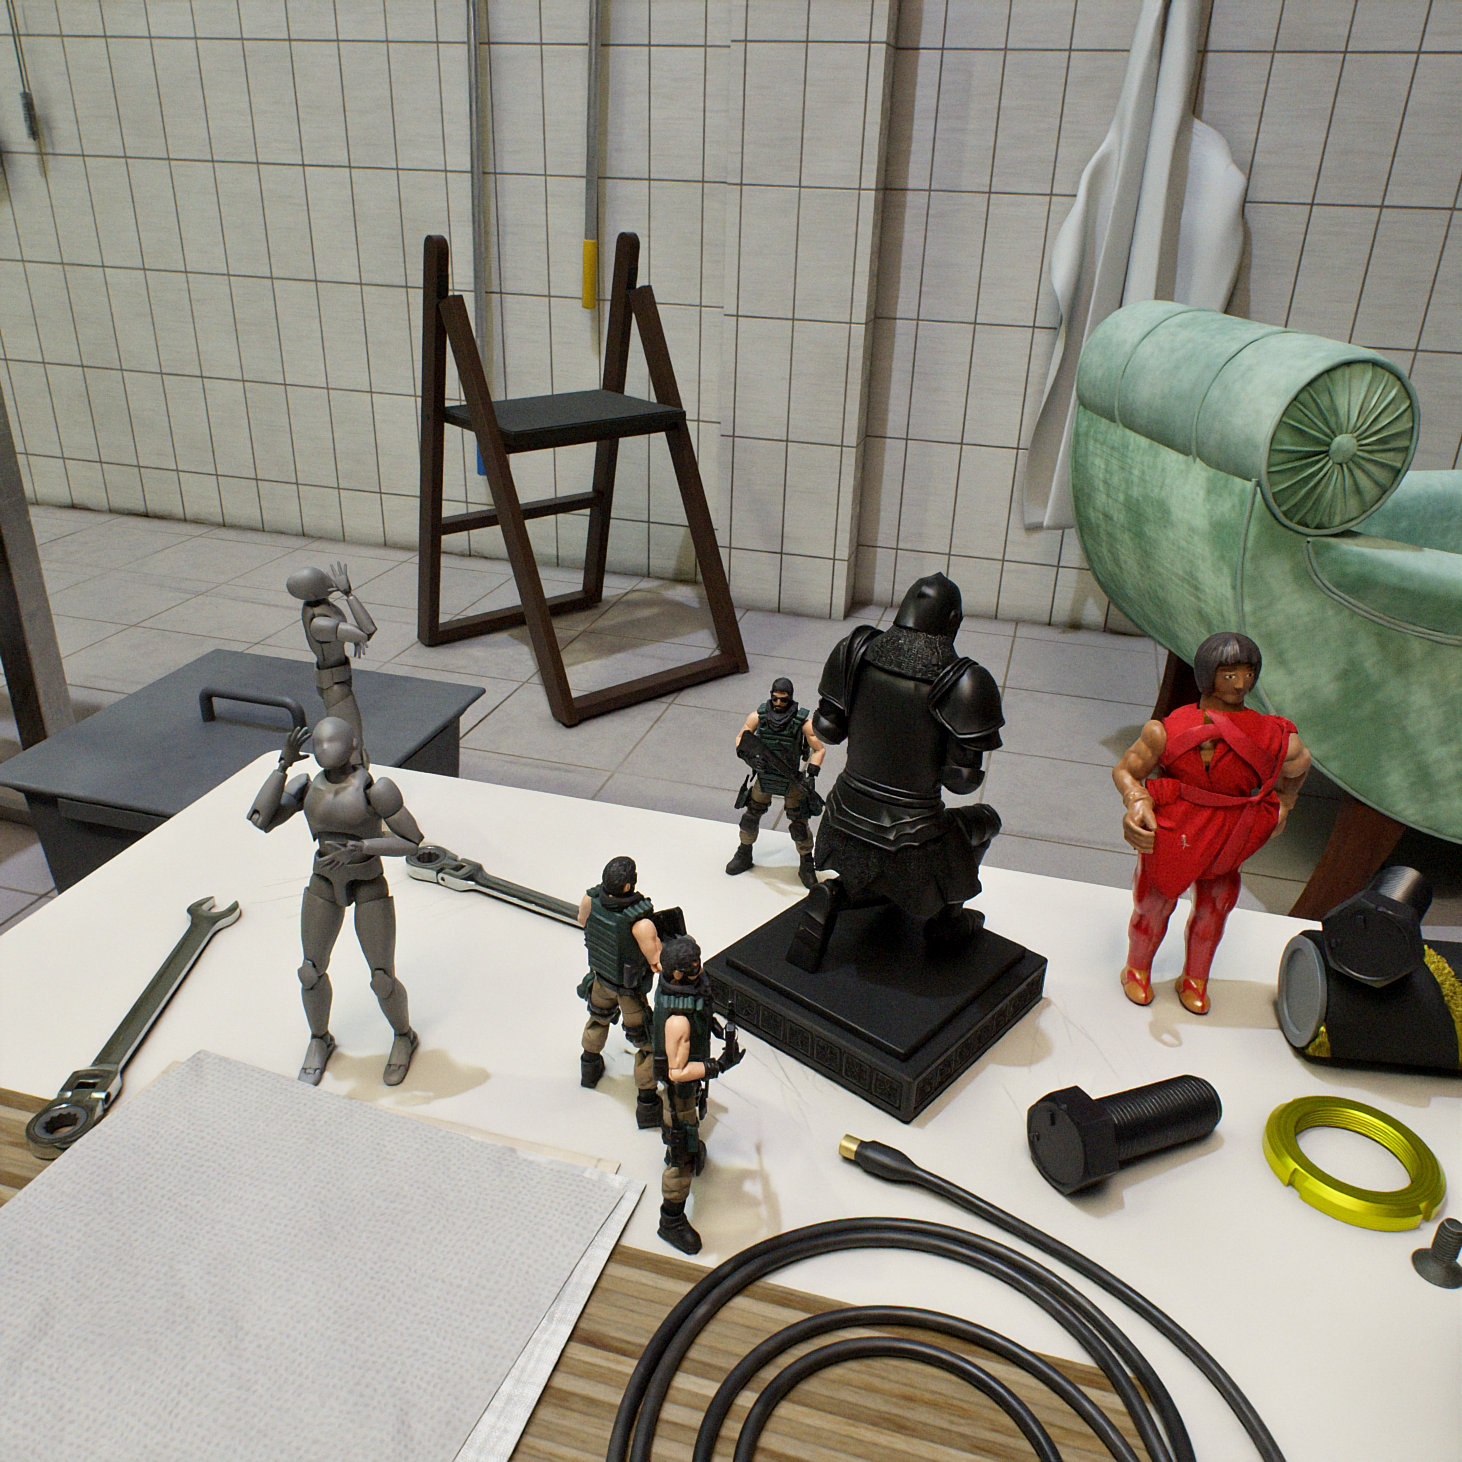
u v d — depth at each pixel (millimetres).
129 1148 423
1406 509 1960
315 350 2996
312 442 3101
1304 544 1430
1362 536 1460
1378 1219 413
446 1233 394
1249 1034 506
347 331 2952
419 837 432
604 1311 375
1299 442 1374
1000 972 498
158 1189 408
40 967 523
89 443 3288
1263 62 2244
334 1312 367
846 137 2363
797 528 2705
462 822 645
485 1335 361
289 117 2781
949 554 2768
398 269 2854
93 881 584
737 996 496
